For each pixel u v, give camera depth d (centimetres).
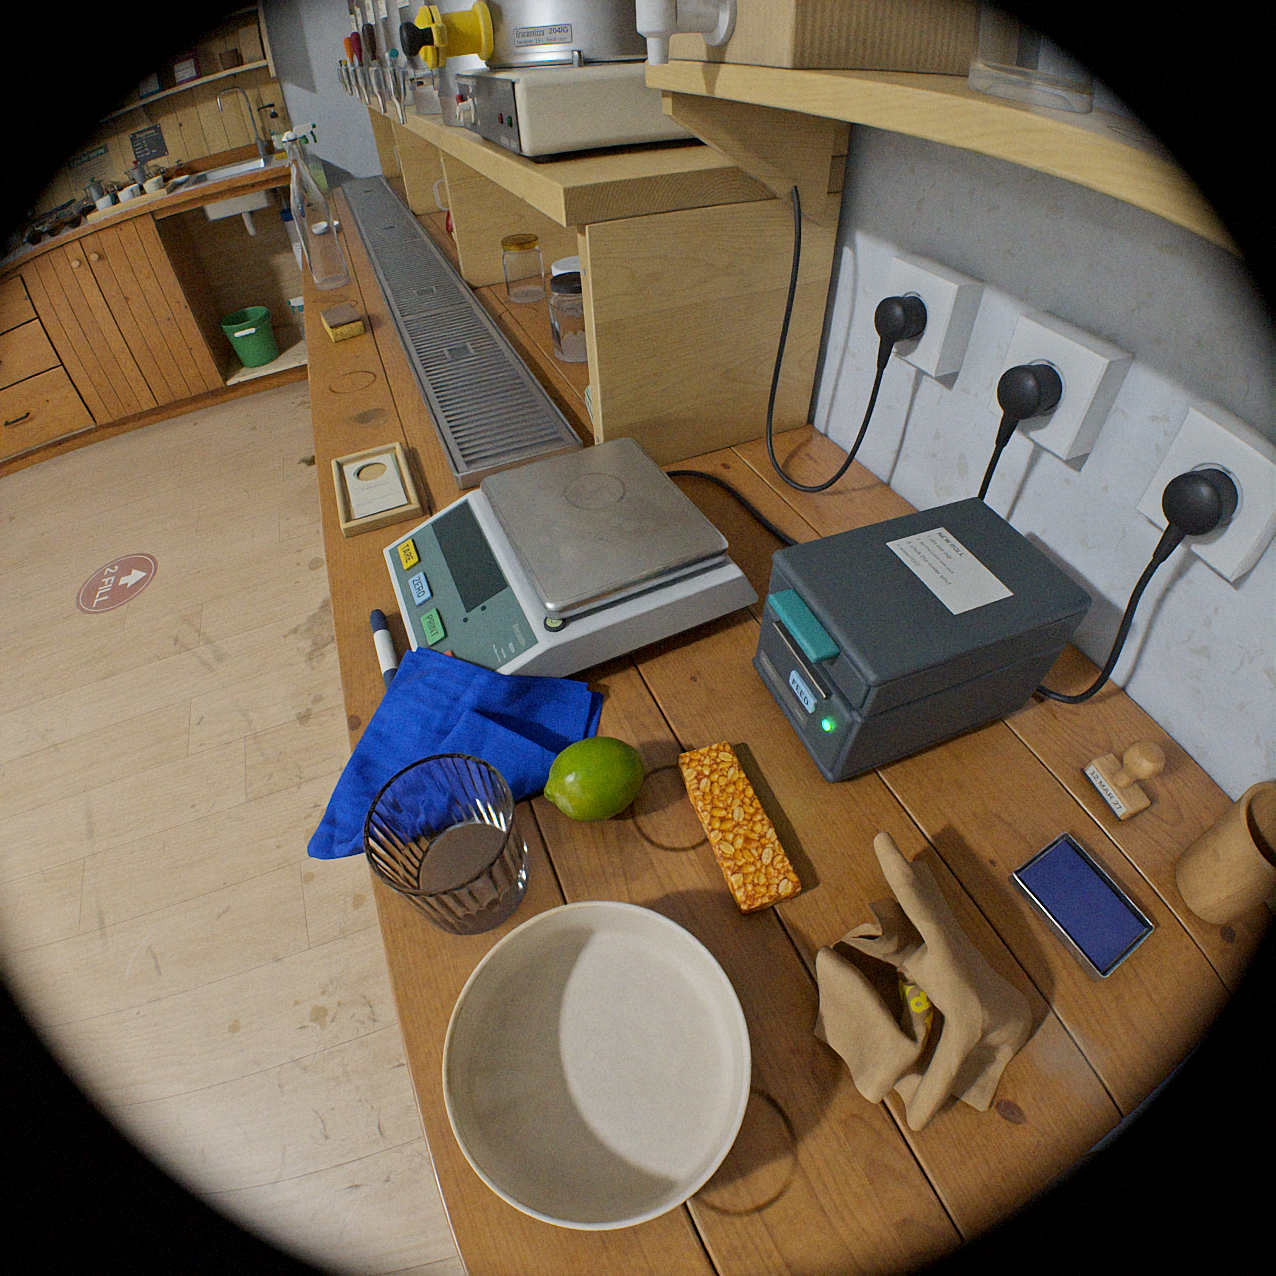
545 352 98.5
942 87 27.1
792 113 50.5
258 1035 101.2
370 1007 104.9
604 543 51.8
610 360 62.9
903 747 44.0
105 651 167.9
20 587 190.7
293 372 277.0
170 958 110.2
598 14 51.5
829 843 42.4
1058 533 51.8
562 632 48.2
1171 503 35.6
